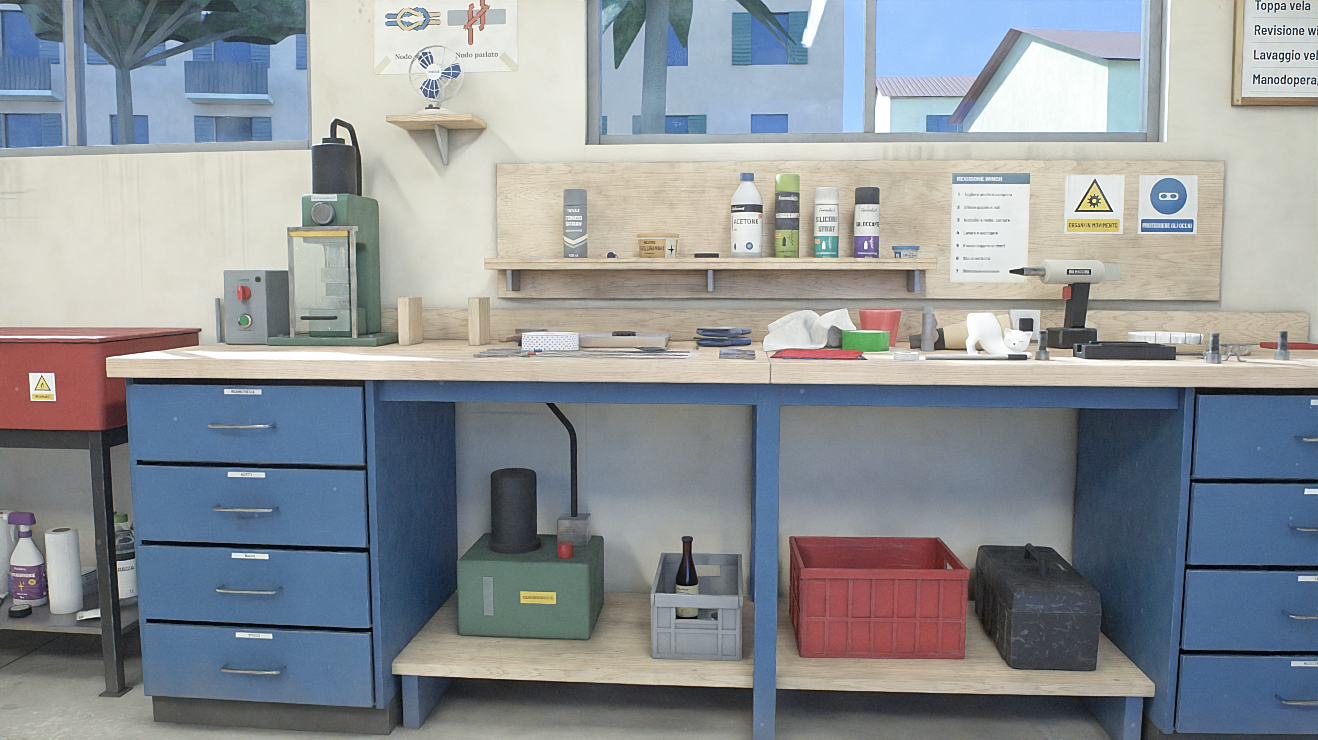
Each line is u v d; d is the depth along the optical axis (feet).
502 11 8.991
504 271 9.143
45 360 7.862
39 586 8.750
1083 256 8.694
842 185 8.814
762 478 7.096
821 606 7.654
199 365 7.133
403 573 7.856
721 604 7.578
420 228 9.247
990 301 8.873
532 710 7.988
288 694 7.395
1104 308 8.794
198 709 7.643
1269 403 6.596
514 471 8.353
